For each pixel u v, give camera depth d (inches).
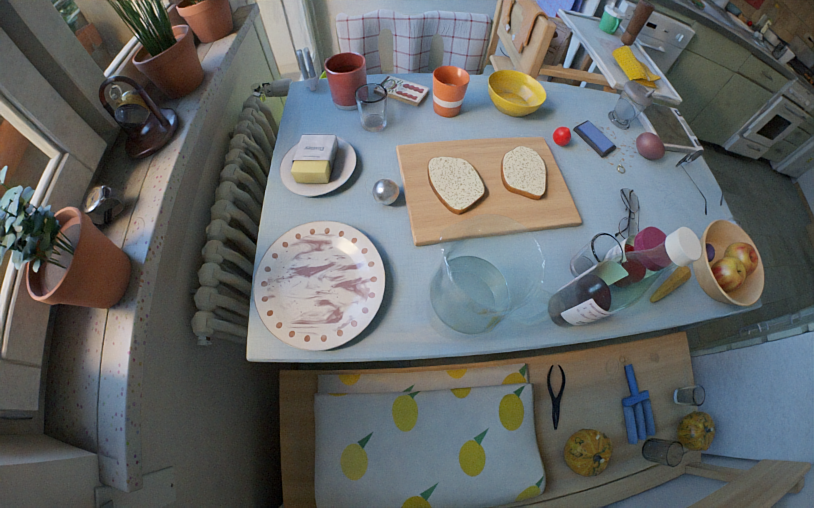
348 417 23.62
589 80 26.32
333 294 17.31
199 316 17.94
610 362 27.07
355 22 23.07
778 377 16.89
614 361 27.09
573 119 23.21
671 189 21.05
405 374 26.34
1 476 4.33
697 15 29.04
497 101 21.66
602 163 21.54
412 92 23.04
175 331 18.09
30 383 8.36
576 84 33.98
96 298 10.77
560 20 30.70
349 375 26.24
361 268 17.72
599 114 23.74
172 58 14.43
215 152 23.56
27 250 6.97
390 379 26.17
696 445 20.30
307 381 26.52
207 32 19.28
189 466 16.77
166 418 15.69
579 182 20.73
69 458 7.93
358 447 22.64
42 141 9.45
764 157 59.54
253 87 25.65
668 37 34.24
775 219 56.46
